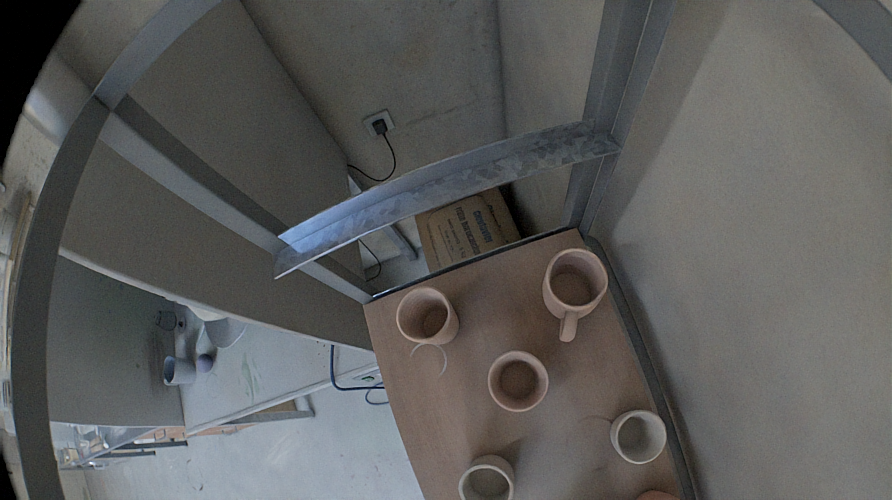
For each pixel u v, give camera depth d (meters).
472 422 0.459
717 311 0.356
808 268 0.199
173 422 0.649
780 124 0.171
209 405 0.719
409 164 1.093
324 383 0.731
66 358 0.241
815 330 0.207
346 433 1.514
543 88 0.602
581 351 0.478
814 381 0.217
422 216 1.232
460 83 0.825
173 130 0.199
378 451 1.495
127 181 0.137
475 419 0.460
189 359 0.751
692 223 0.347
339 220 0.287
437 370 0.476
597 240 0.632
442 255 1.137
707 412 0.444
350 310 0.664
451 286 0.502
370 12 0.497
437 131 0.989
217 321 0.704
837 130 0.123
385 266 1.701
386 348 0.484
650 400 0.684
